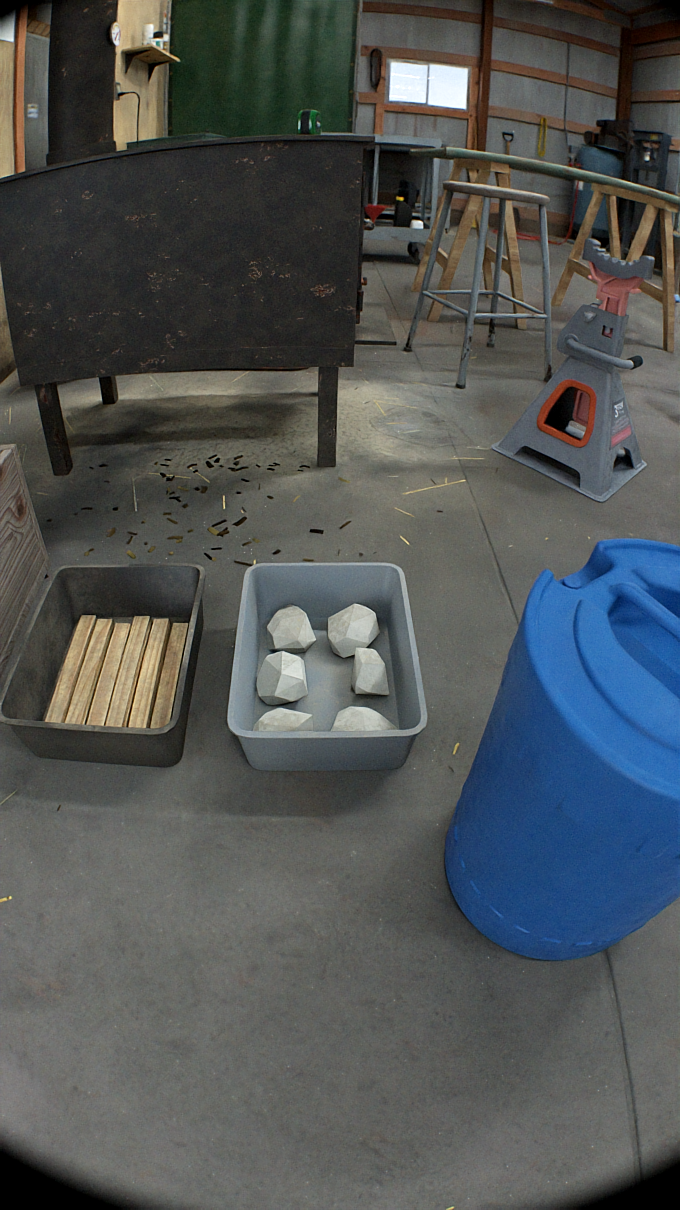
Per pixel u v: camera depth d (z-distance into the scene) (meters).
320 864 0.646
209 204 0.908
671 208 1.799
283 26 2.526
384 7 3.843
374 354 1.899
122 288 1.000
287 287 1.032
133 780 0.715
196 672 0.861
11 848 0.615
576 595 0.450
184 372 1.755
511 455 1.385
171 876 0.619
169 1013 0.489
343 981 0.536
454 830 0.593
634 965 0.529
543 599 0.445
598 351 1.182
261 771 0.741
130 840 0.649
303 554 1.077
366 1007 0.512
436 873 0.640
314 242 0.974
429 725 0.806
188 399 1.591
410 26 4.038
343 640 0.868
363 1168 0.361
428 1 3.796
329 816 0.696
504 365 1.896
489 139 4.981
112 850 0.636
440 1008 0.510
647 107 4.165
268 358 1.127
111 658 0.846
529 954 0.535
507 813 0.450
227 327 1.077
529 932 0.498
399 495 1.236
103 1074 0.418
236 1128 0.391
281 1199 0.325
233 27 2.493
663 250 2.019
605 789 0.340
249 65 2.722
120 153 0.803
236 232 0.950
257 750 0.700
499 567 1.069
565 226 5.615
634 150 4.031
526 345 2.103
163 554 1.065
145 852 0.640
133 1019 0.477
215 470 1.293
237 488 1.238
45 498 1.205
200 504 1.190
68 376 1.110
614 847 0.361
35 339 1.044
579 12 3.651
